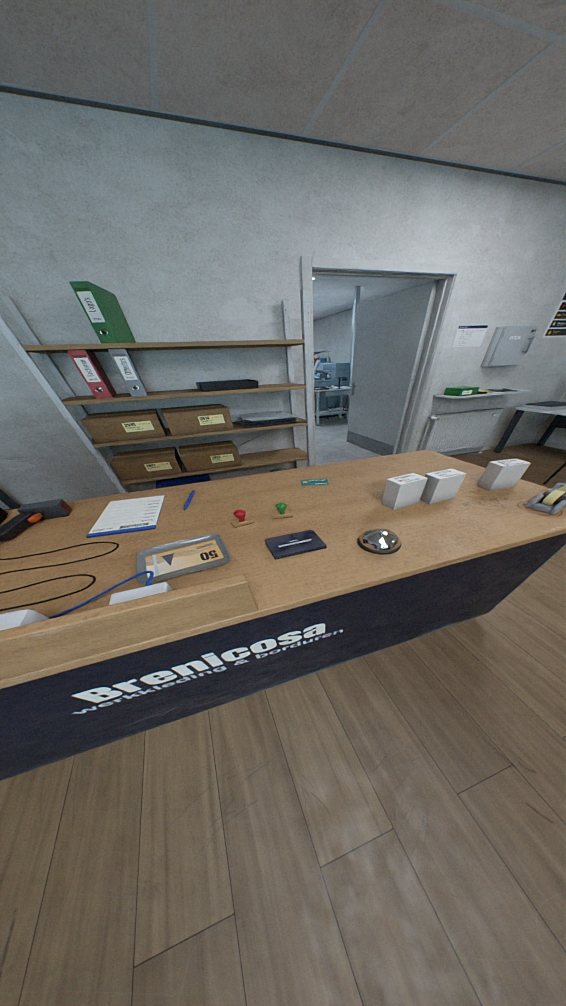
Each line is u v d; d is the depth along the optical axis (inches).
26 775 31.75
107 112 43.01
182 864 25.66
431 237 66.94
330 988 20.35
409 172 57.89
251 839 26.85
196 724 35.62
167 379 71.06
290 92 41.28
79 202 48.05
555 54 37.56
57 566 22.51
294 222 57.91
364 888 24.13
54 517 29.75
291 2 30.93
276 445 95.00
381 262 66.95
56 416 69.35
